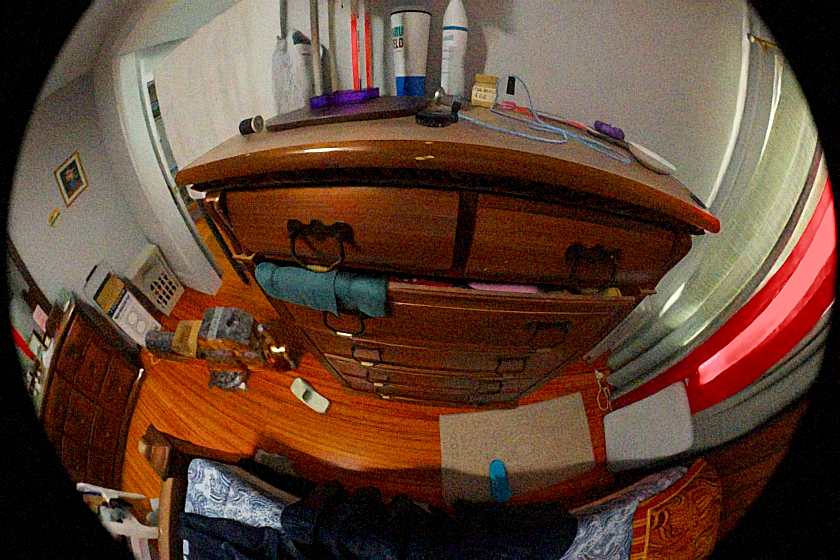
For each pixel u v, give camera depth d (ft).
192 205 9.058
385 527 1.078
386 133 0.735
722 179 1.243
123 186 2.459
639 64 0.997
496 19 1.153
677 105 1.061
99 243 1.921
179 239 3.646
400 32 1.113
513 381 2.405
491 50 1.364
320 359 2.547
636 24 0.704
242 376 3.426
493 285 1.687
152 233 3.604
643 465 1.587
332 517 1.093
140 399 2.104
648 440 1.719
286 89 1.321
